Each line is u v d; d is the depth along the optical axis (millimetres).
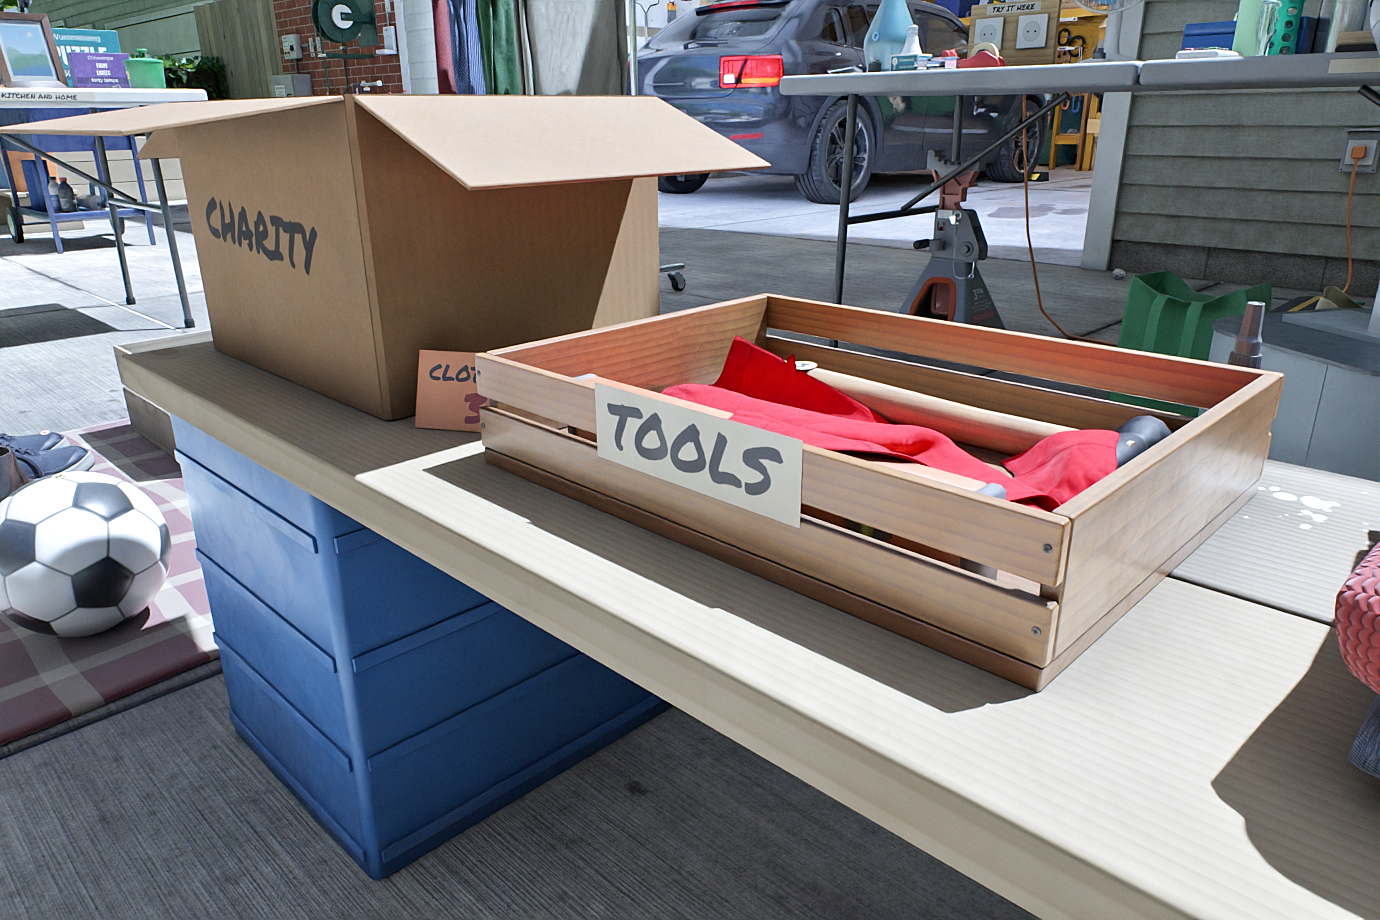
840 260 2523
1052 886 314
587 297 850
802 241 5066
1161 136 3790
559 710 973
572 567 500
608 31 3535
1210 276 3804
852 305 3386
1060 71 1934
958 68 2272
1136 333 2169
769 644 425
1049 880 314
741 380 747
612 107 791
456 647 858
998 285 3738
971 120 8075
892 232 5397
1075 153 11736
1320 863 299
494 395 619
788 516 459
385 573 786
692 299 3528
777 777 990
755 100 6375
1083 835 312
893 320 730
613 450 544
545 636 934
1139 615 446
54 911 833
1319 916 279
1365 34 1615
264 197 793
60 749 1047
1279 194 3558
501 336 794
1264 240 3625
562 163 658
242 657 972
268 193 785
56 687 1144
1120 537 411
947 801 337
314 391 826
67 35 3152
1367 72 1588
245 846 905
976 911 822
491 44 3455
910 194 7814
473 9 3584
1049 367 651
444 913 826
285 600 833
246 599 903
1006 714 374
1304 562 496
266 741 989
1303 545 515
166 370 900
